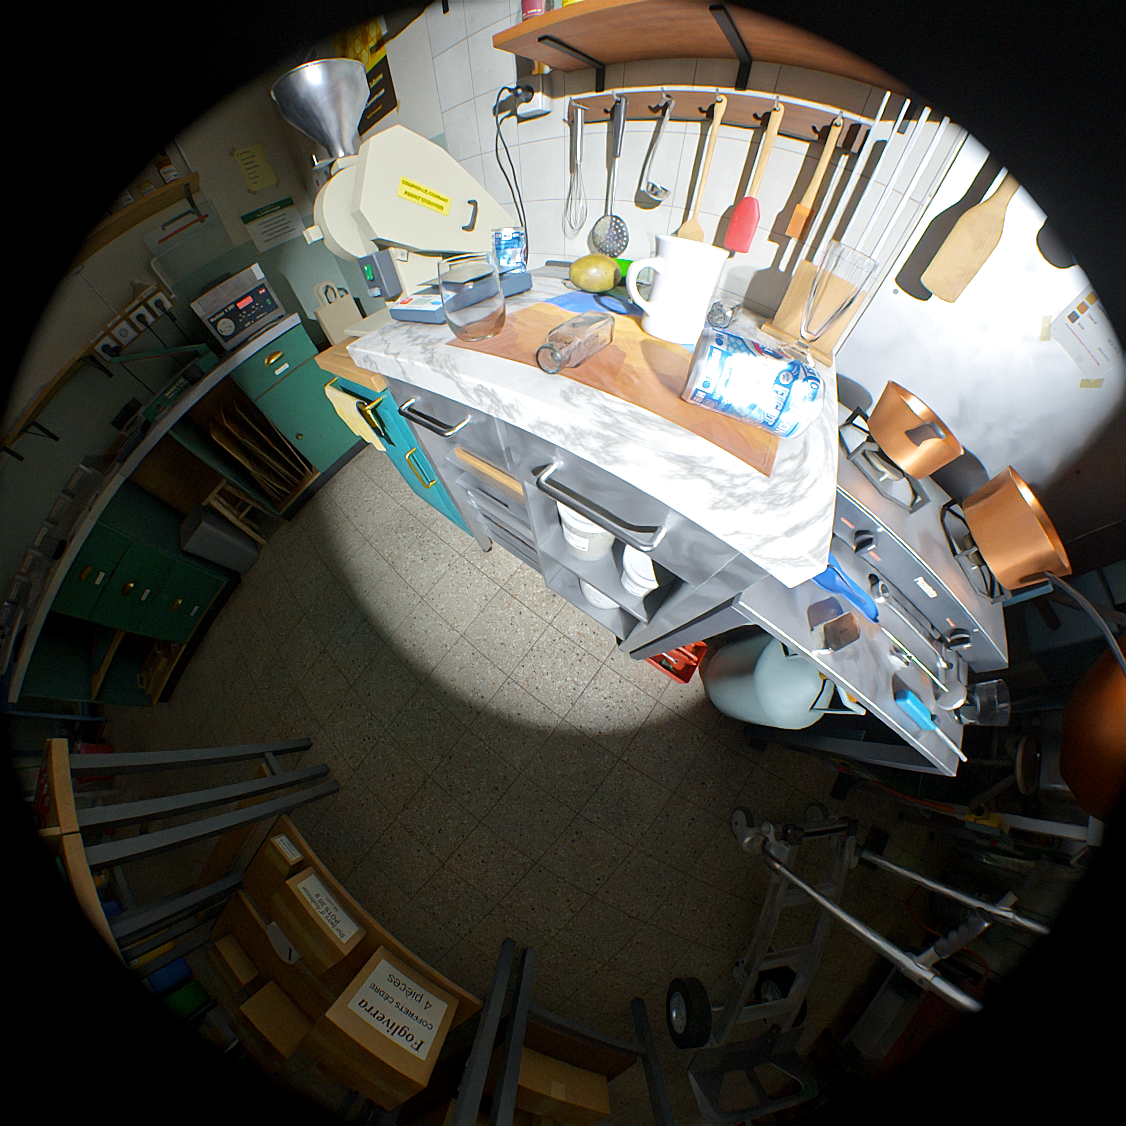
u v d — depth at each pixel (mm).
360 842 658
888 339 263
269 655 918
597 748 856
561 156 267
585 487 327
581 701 919
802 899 404
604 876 668
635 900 624
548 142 241
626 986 452
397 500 1251
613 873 672
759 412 181
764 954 335
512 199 394
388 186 183
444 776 799
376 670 933
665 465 190
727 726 875
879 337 274
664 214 320
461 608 1043
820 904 279
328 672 915
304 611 1013
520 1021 258
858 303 216
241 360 549
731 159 173
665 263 195
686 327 253
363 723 849
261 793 456
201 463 824
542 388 223
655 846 710
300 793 566
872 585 322
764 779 785
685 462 188
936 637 285
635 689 936
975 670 233
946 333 175
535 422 239
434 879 633
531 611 1043
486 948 523
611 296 358
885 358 292
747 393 174
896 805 650
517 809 766
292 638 959
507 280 320
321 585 1066
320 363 494
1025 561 140
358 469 1354
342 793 729
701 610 392
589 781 810
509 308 329
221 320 434
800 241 237
